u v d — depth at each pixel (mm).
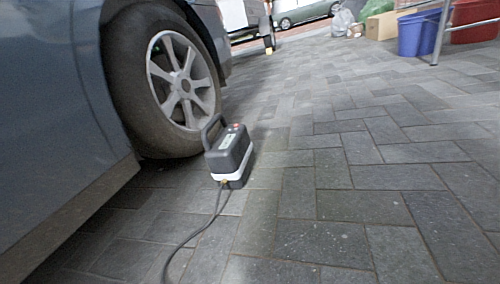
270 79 1819
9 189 324
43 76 361
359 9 3426
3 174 317
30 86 344
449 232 384
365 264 375
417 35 1244
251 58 3520
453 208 421
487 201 415
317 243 432
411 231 404
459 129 621
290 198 559
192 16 909
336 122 853
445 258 351
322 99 1106
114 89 543
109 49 535
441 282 326
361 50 1869
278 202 561
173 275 454
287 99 1253
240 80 2131
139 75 580
